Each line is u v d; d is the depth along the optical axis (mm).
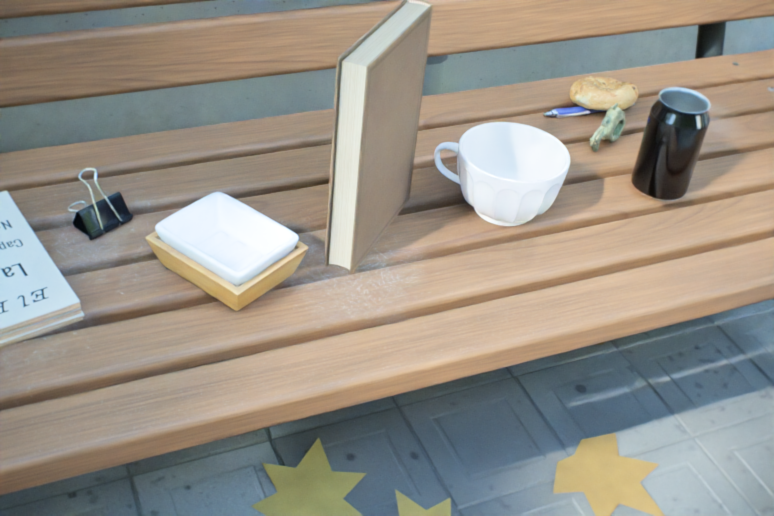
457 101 1265
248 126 1172
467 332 915
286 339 899
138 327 882
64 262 946
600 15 1305
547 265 1007
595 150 1191
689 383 1545
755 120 1296
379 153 928
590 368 1552
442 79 1495
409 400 1463
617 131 1216
